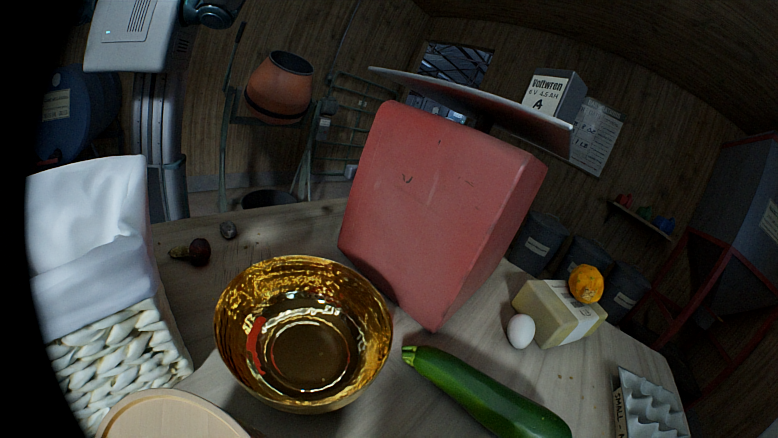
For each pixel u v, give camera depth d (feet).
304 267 0.671
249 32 3.158
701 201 4.003
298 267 0.657
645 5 2.369
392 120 0.822
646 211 4.587
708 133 3.712
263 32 3.458
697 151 4.008
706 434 1.688
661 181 4.737
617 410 0.640
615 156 5.328
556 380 0.797
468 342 0.873
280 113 3.504
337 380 0.514
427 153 0.760
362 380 0.522
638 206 5.179
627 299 4.478
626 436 0.480
